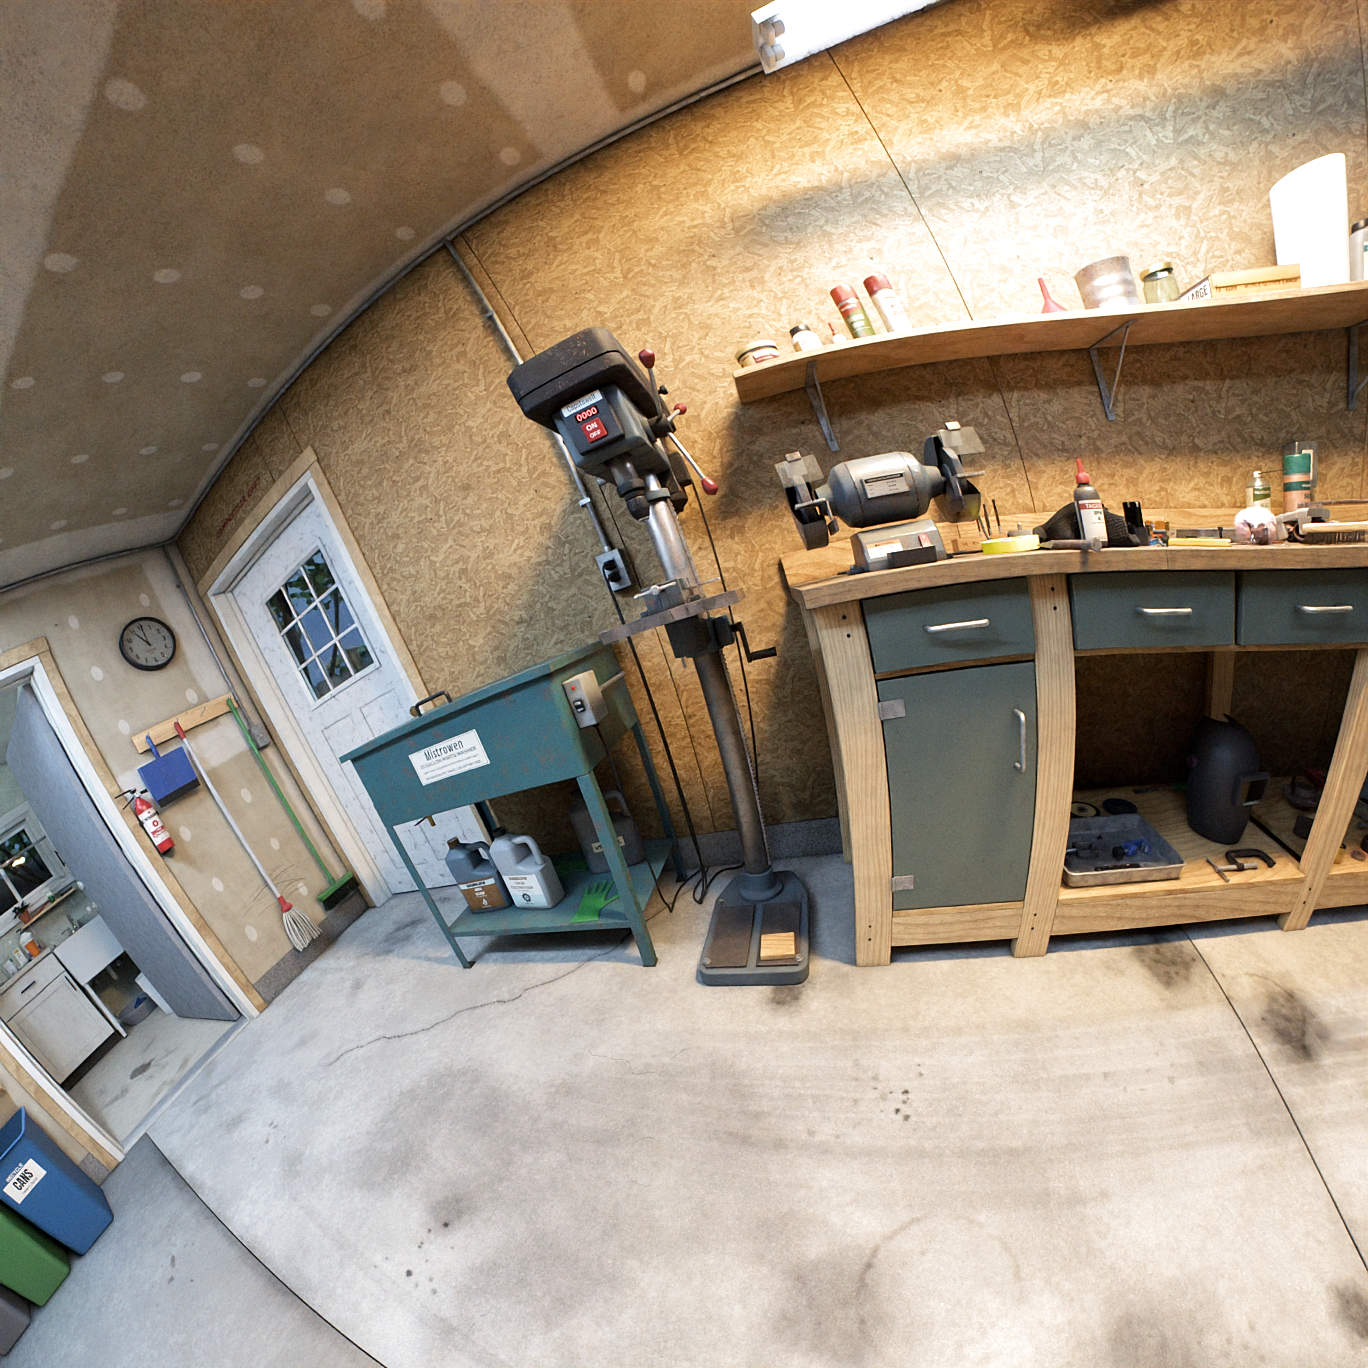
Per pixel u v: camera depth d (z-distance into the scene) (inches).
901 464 20.87
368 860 111.66
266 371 40.58
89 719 64.63
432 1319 30.54
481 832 86.34
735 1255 27.02
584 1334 26.28
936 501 23.62
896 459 20.99
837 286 16.92
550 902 64.03
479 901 70.67
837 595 24.96
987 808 28.55
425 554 58.99
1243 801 14.45
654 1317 25.64
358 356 41.06
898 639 25.44
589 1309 27.74
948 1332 15.98
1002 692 23.51
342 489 56.23
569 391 24.52
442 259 28.58
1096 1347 9.24
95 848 76.37
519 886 65.01
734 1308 24.02
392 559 61.26
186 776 78.70
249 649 86.64
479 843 66.73
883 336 17.44
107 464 40.01
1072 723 21.22
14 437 23.24
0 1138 47.40
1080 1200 16.23
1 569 42.42
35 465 29.94
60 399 23.34
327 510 59.01
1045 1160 19.83
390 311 35.34
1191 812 21.11
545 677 41.70
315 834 105.81
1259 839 14.60
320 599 75.69
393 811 60.91
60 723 60.29
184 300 20.85
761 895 55.04
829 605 25.68
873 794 33.21
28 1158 42.96
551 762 46.90
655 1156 36.47
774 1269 25.00
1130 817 26.82
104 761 67.58
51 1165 45.73
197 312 23.61
